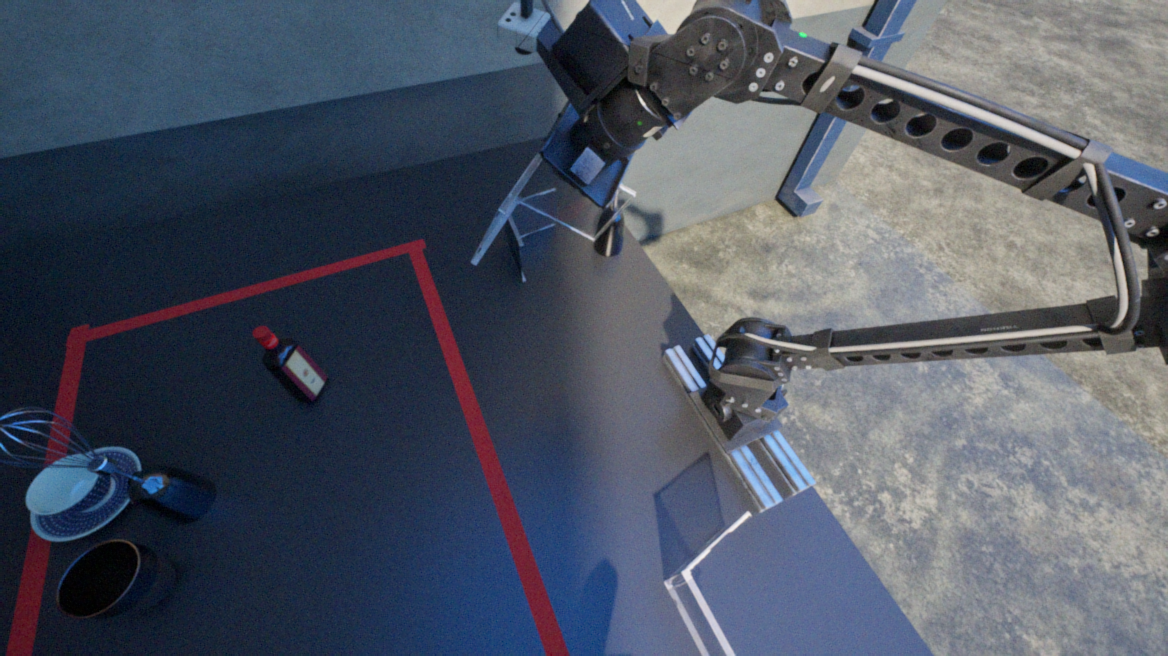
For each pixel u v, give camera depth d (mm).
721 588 628
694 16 323
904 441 1653
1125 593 1398
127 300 860
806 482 690
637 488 701
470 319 869
